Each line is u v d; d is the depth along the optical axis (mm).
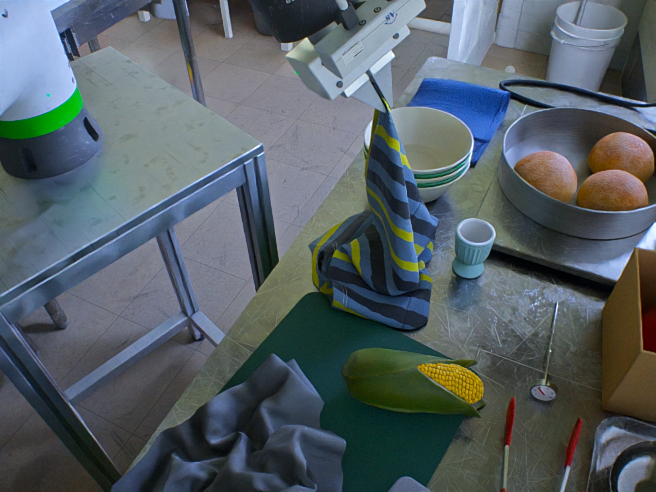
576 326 661
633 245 720
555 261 705
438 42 3054
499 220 757
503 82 1022
